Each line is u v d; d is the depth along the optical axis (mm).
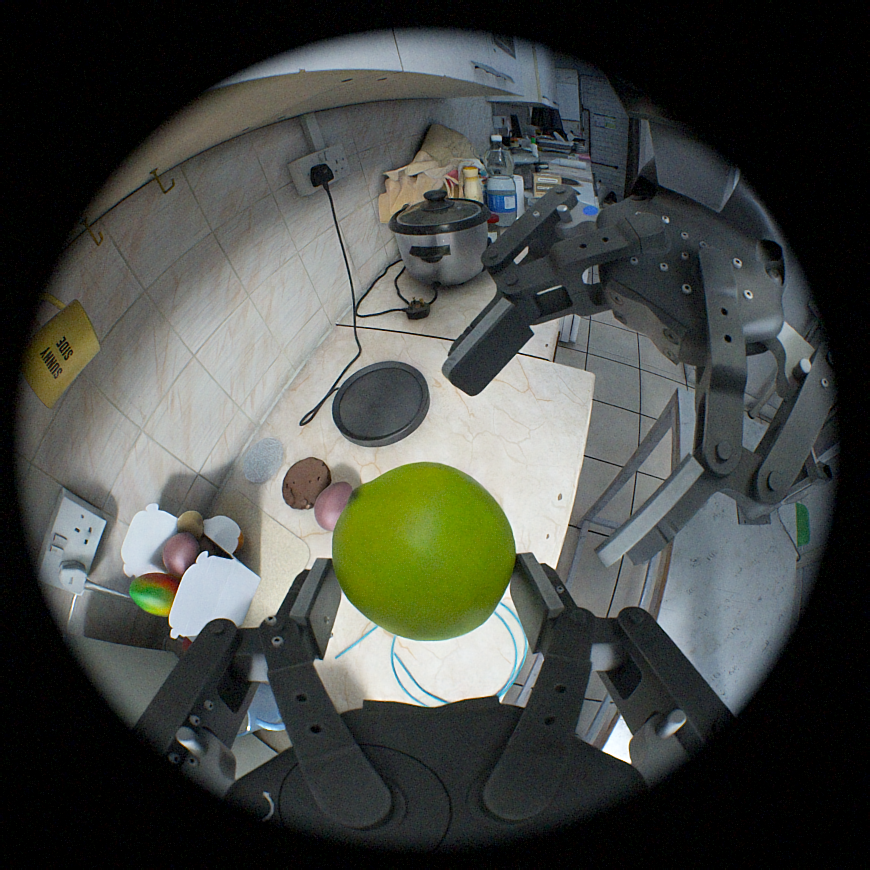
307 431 574
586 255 84
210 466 509
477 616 96
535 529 418
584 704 807
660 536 67
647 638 60
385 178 677
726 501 348
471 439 509
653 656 53
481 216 564
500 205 820
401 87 323
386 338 671
